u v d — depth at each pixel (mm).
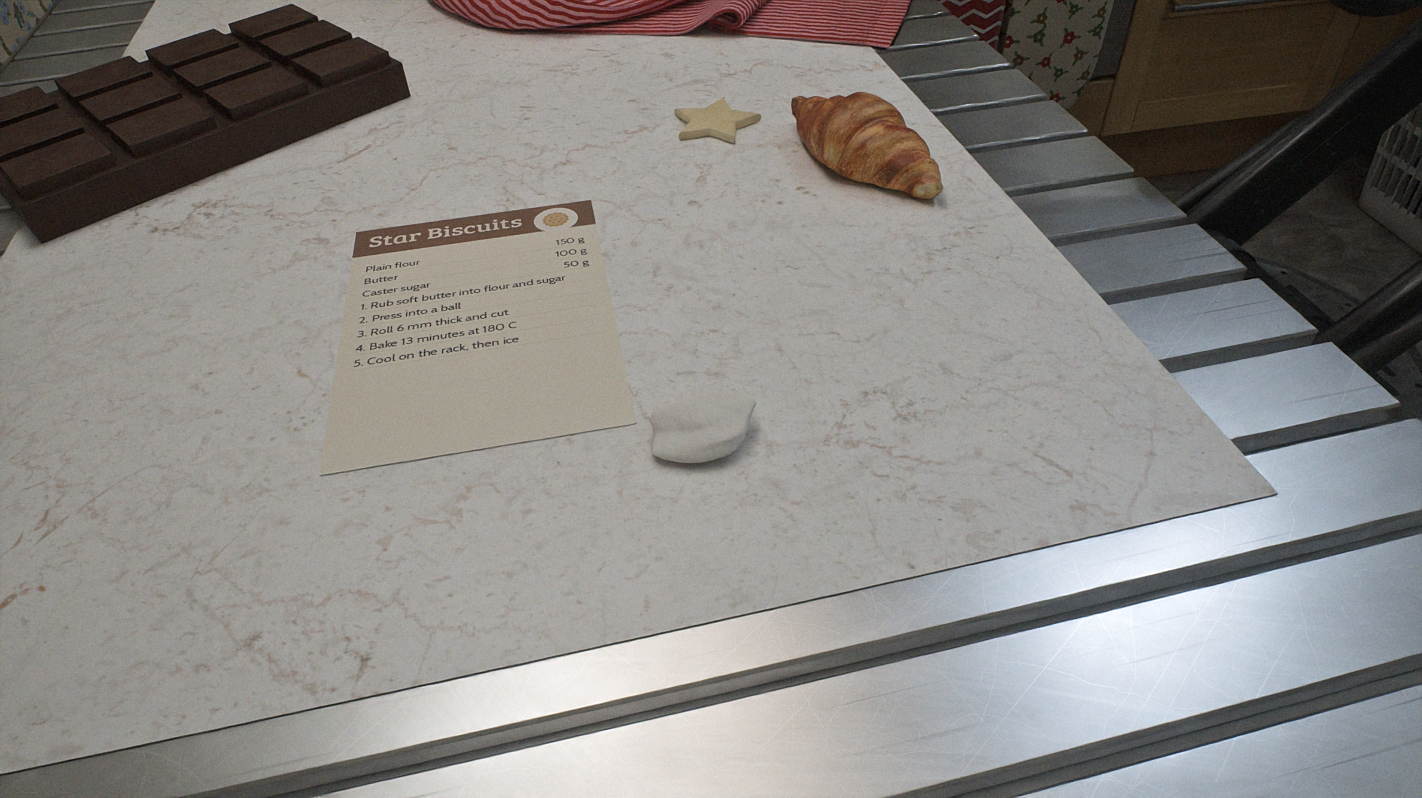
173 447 440
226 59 692
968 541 383
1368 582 362
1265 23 1702
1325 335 1002
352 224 582
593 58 757
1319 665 336
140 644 360
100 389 473
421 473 422
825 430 433
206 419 454
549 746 325
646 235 560
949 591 367
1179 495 397
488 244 557
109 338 505
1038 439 424
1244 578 366
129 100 645
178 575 384
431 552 389
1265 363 458
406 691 342
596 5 779
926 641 359
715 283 522
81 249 573
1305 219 1834
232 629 364
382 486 417
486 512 404
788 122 662
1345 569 367
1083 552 378
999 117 659
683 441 418
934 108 672
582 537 392
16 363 492
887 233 553
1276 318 484
